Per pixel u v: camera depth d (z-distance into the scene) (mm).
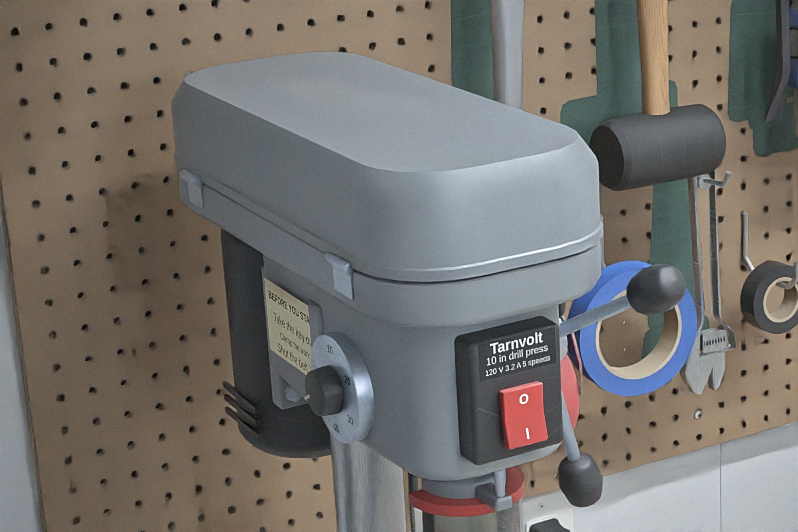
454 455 1065
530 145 1038
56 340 1386
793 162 1667
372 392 1099
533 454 1088
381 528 1260
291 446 1303
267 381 1293
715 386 1616
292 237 1110
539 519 1660
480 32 1485
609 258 1600
